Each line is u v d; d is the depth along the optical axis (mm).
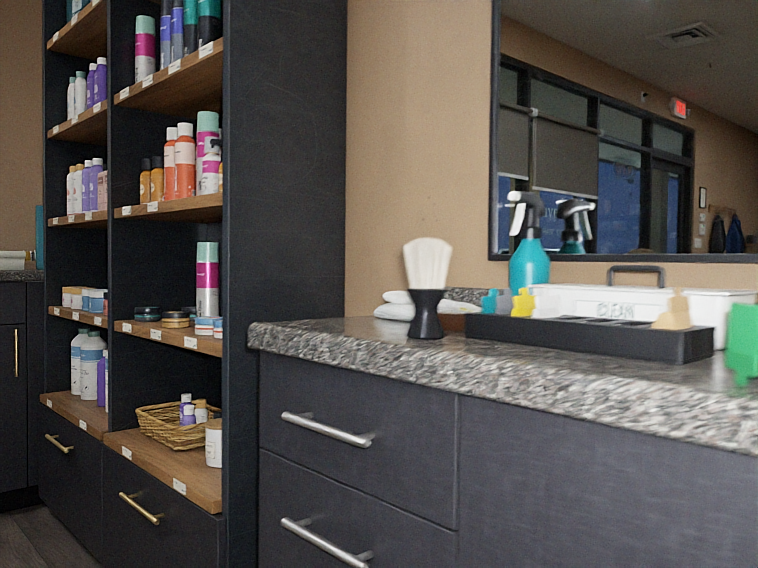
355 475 778
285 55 1290
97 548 1748
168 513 1388
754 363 474
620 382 504
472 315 777
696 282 853
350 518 786
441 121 1196
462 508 649
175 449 1540
